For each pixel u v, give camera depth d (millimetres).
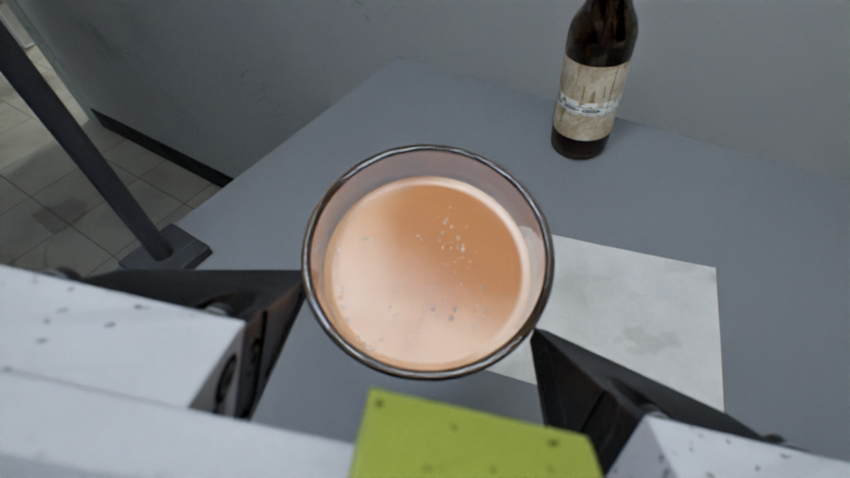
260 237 451
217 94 1348
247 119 1347
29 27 1856
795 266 386
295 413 334
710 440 82
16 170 2003
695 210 434
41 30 1809
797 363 332
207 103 1423
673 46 587
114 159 2005
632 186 461
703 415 98
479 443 52
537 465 52
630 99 664
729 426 95
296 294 122
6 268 73
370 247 147
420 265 145
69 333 65
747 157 476
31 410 53
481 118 553
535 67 715
